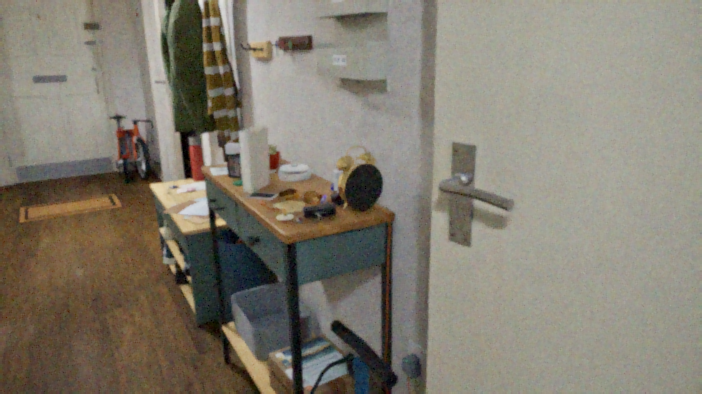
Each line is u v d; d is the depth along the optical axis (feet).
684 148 1.678
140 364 6.627
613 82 1.811
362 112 4.547
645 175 1.788
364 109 4.508
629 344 1.952
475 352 2.586
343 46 4.609
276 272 4.112
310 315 5.837
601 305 2.010
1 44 14.660
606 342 2.024
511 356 2.411
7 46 14.750
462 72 2.310
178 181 9.727
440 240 2.624
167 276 9.167
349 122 4.786
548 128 2.038
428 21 3.559
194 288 7.358
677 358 1.825
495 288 2.405
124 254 10.179
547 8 1.945
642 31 1.707
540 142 2.077
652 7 1.670
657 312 1.848
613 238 1.920
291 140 6.117
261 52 6.397
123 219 12.267
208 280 7.436
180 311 7.942
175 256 8.449
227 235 7.182
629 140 1.807
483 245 2.411
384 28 3.997
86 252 10.310
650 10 1.676
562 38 1.923
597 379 2.086
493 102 2.214
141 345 7.050
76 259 9.974
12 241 10.971
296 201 4.506
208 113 7.680
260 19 6.394
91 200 13.766
